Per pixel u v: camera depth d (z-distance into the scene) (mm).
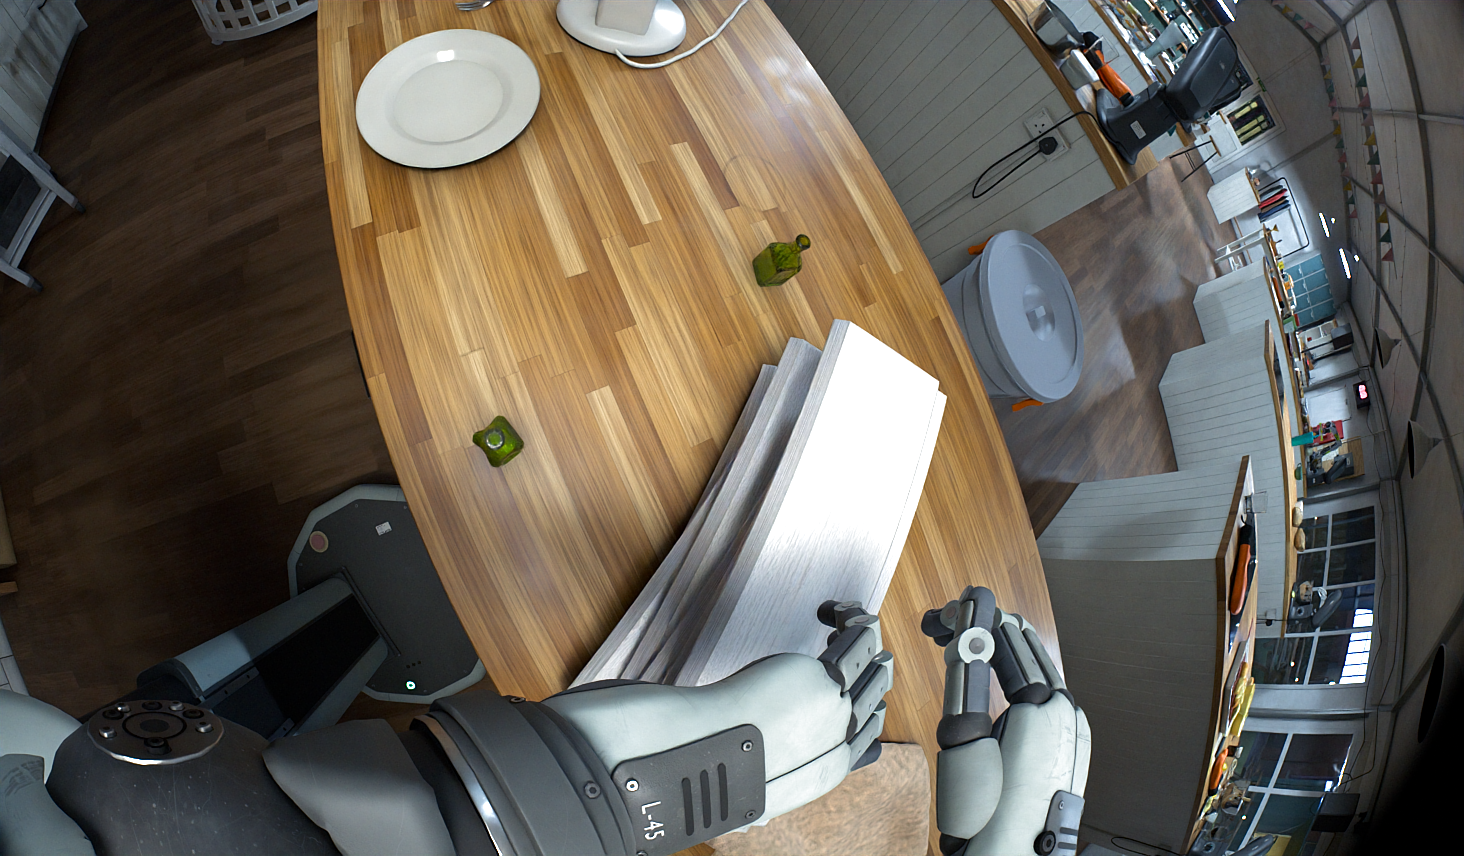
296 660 475
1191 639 794
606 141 493
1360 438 1499
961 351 546
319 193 1259
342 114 421
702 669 231
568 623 351
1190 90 674
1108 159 965
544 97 490
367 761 52
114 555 727
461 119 451
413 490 350
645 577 379
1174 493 1179
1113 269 2423
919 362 521
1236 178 4094
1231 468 995
